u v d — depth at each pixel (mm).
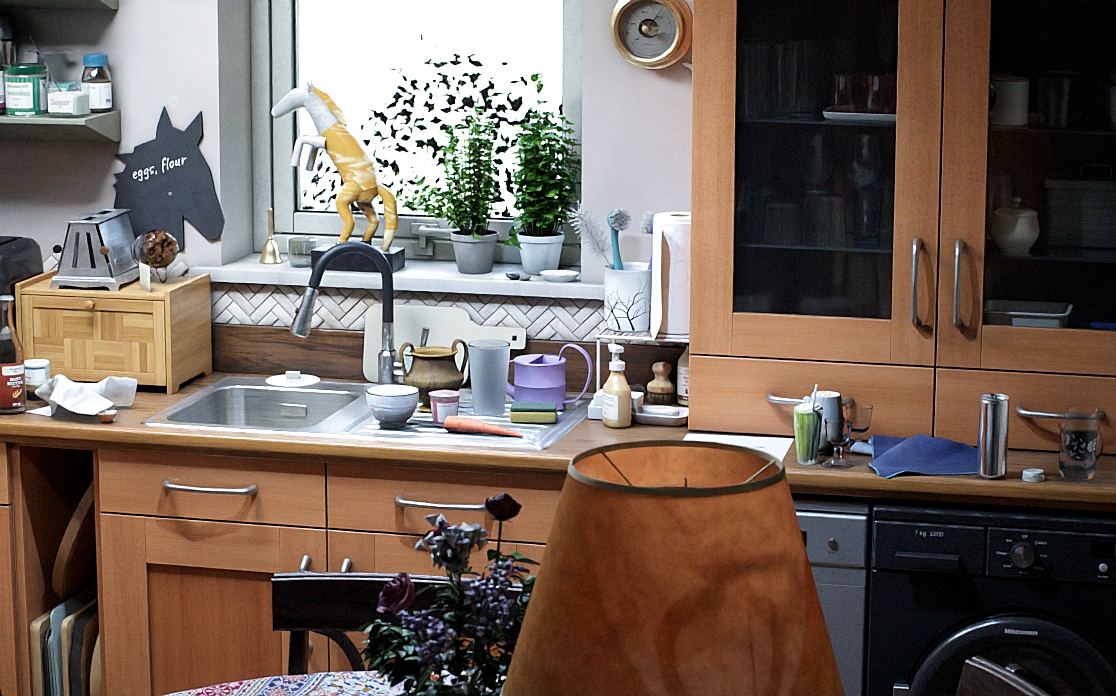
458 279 6031
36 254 6149
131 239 6149
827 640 3475
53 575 5847
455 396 5681
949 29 5355
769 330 5561
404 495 5542
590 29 5880
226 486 5634
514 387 5865
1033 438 5470
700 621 3331
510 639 3745
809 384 5562
